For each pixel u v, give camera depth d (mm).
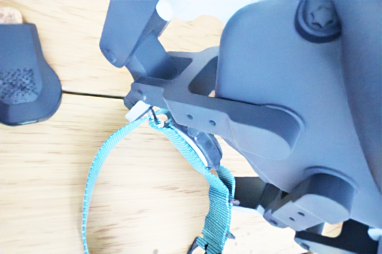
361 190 61
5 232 109
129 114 122
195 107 67
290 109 54
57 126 129
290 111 54
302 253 186
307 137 58
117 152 139
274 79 51
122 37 71
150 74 89
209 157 123
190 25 190
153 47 90
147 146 148
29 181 117
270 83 52
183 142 125
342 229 97
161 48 92
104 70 149
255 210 119
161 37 175
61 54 140
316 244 103
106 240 125
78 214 123
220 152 128
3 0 134
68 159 127
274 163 76
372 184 57
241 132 59
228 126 64
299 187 73
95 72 146
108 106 144
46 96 121
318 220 75
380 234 82
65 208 121
